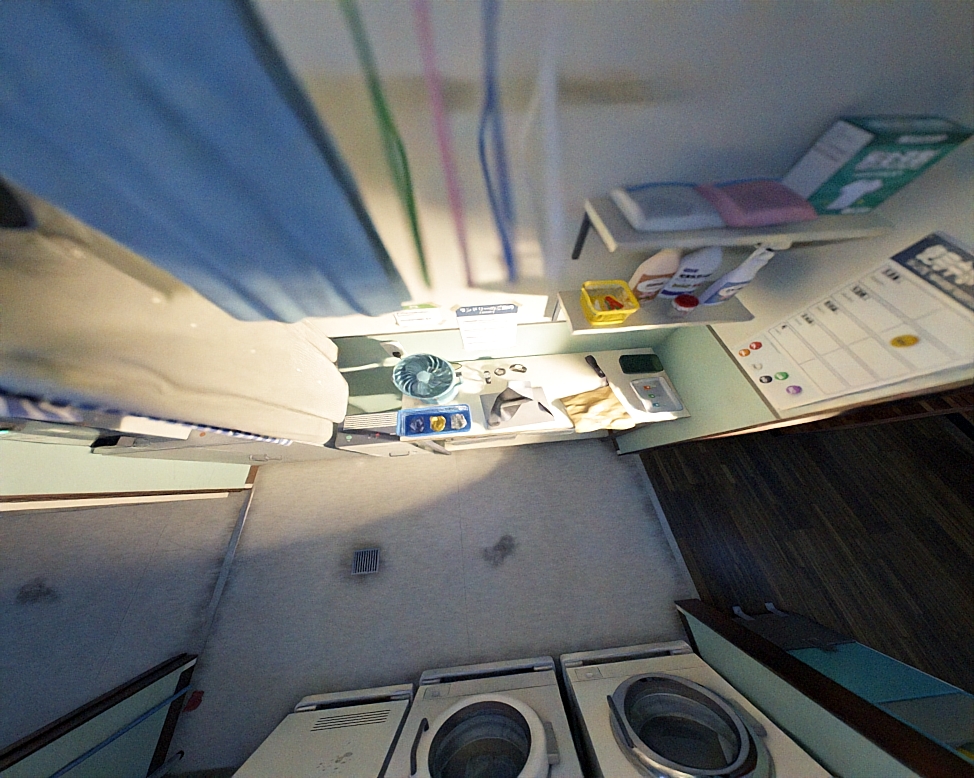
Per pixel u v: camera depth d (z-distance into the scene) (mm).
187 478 1351
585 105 397
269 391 594
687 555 1478
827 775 710
